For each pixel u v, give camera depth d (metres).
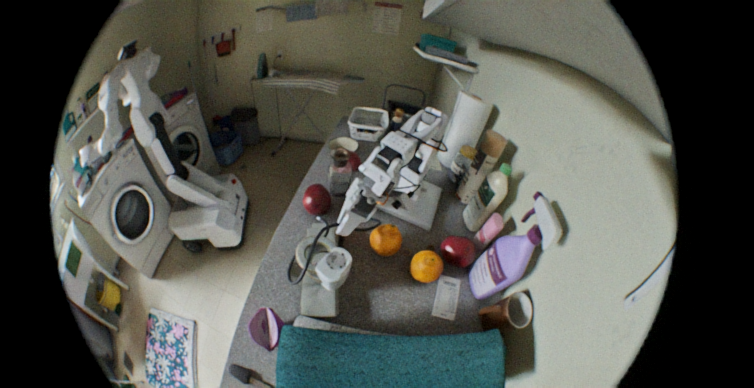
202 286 1.031
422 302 0.367
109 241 0.459
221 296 1.027
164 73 1.071
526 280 0.316
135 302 0.666
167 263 1.047
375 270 0.411
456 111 0.577
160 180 1.031
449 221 0.524
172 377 0.423
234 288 1.092
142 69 0.369
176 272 1.028
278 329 0.255
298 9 1.148
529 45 0.251
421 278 0.368
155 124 0.600
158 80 1.030
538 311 0.244
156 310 0.726
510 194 0.453
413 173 0.450
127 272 0.791
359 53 1.545
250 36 1.406
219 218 1.062
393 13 1.198
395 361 0.197
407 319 0.341
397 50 1.470
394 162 0.318
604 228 0.137
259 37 1.427
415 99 1.804
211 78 1.771
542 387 0.118
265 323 0.269
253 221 1.496
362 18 1.275
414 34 1.322
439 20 0.438
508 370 0.235
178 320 0.766
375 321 0.335
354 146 0.704
